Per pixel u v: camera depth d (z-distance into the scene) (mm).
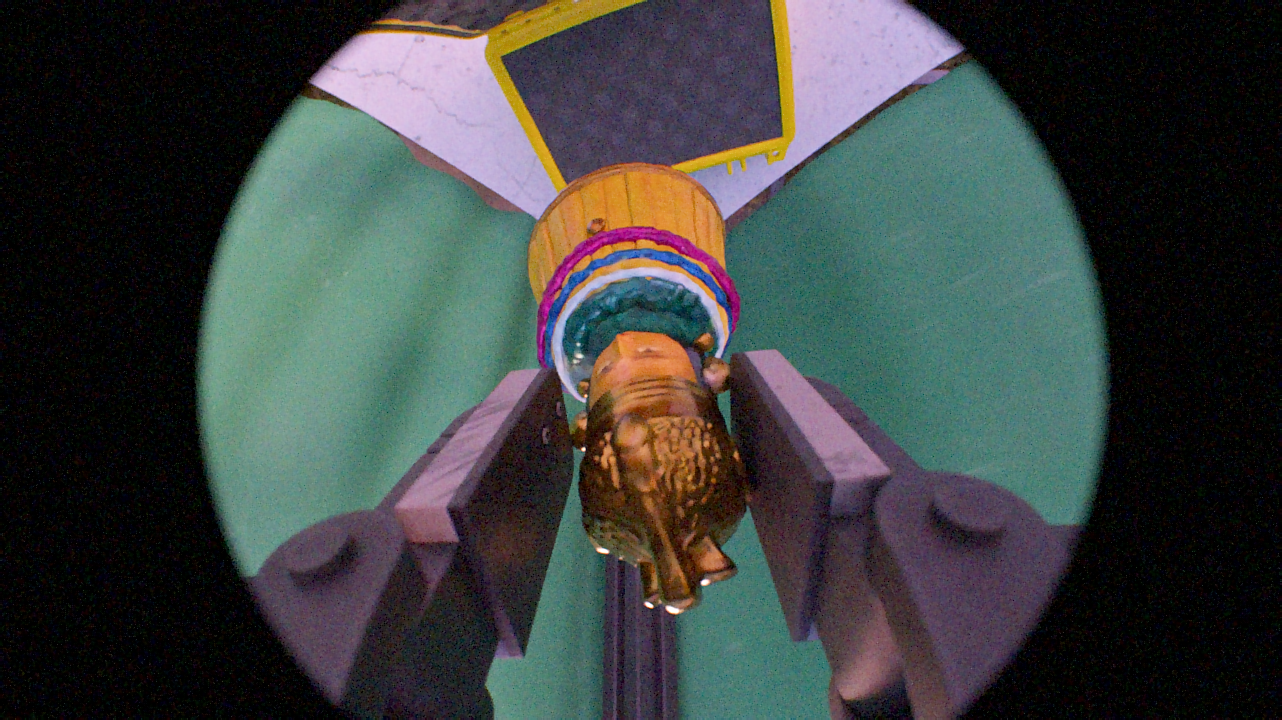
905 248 276
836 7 265
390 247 309
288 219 246
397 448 263
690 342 77
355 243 290
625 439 51
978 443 201
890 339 261
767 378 52
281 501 194
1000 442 193
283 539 187
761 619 267
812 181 372
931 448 218
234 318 202
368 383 255
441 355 314
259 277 221
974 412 208
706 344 77
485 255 384
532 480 50
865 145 340
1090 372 169
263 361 213
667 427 52
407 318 295
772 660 250
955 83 289
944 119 288
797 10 271
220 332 193
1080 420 167
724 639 277
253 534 177
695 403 59
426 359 304
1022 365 198
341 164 291
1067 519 156
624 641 284
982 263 232
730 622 281
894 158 311
